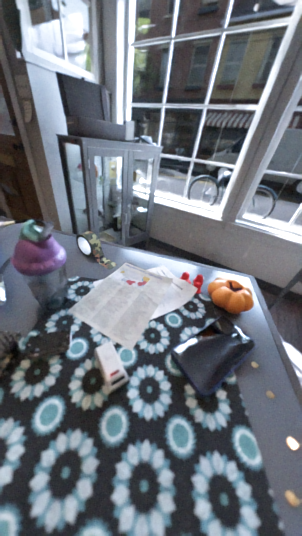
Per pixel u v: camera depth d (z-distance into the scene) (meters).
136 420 0.207
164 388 0.237
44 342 0.248
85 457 0.179
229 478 0.177
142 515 0.155
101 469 0.174
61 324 0.300
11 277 0.387
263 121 1.202
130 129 1.454
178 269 0.478
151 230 2.207
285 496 0.175
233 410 0.225
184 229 1.944
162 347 0.285
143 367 0.256
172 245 2.132
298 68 1.022
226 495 0.168
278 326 1.406
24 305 0.329
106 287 0.383
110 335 0.291
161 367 0.259
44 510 0.152
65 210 1.786
